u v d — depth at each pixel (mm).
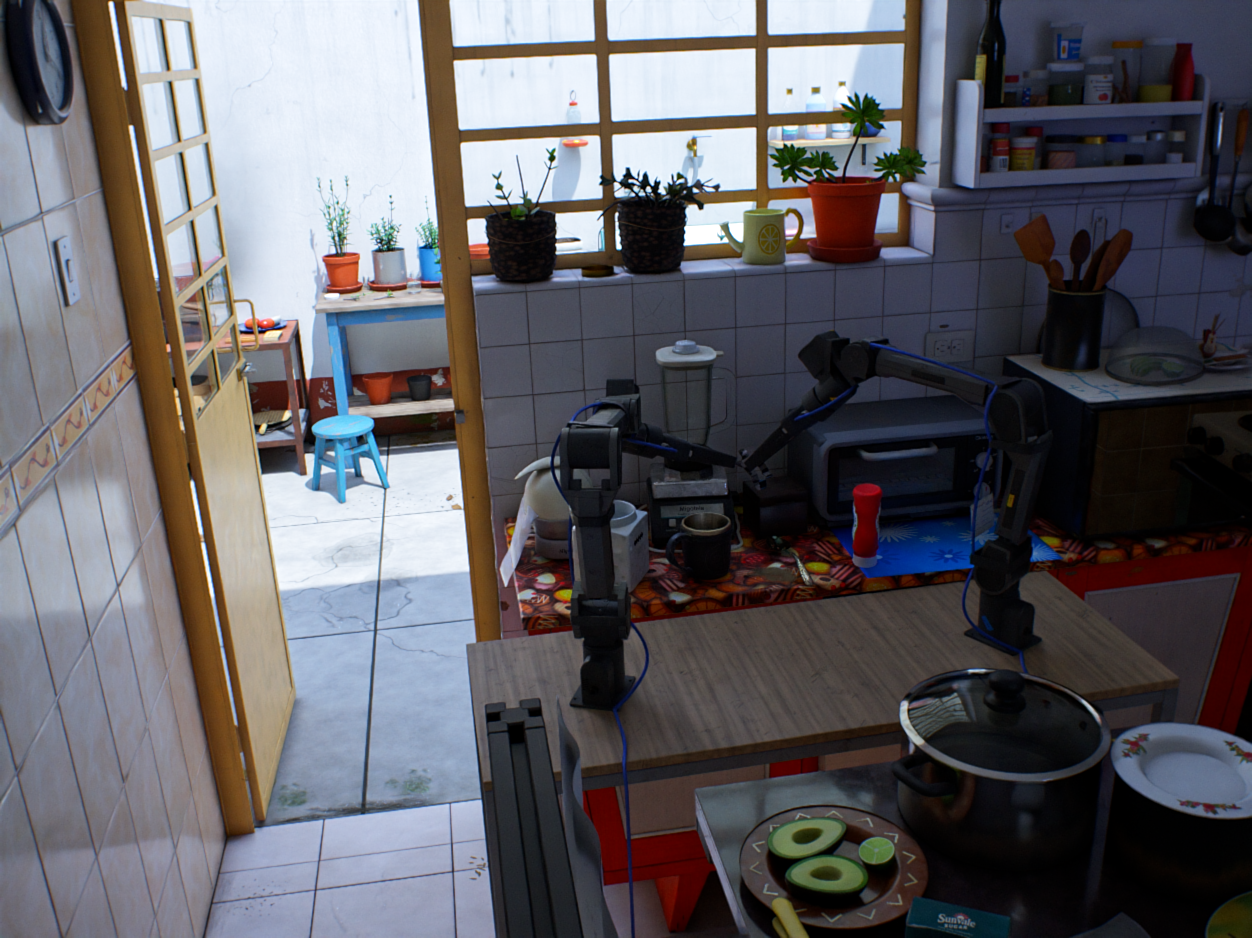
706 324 2446
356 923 2524
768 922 1294
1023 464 1786
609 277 2385
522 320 2377
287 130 5204
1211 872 1269
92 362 2110
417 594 4055
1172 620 2329
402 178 5360
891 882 1324
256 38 5054
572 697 1793
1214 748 1365
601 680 1754
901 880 1320
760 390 2517
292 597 4068
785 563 2225
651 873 2314
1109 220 2521
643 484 2544
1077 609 2006
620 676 1795
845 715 1725
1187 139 2425
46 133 1958
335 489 5060
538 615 2062
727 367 2486
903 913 1269
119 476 2217
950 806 1358
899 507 2349
